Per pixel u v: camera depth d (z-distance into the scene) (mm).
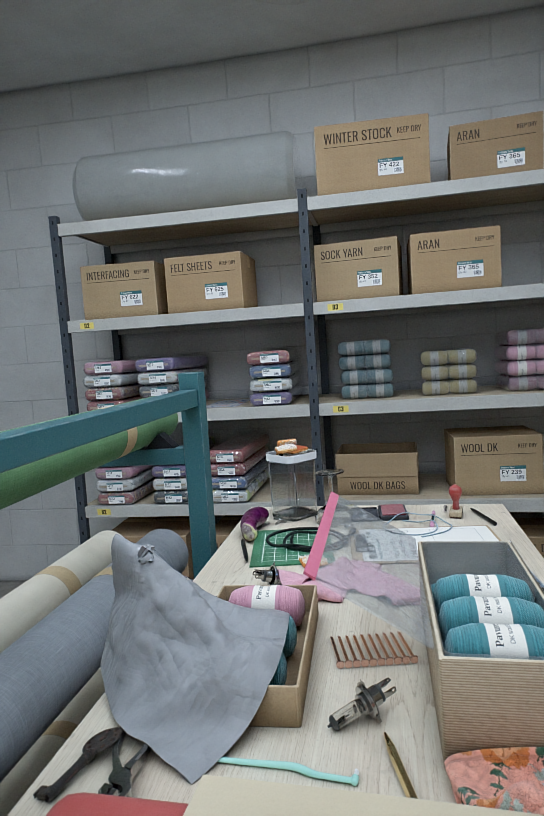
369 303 2665
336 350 3314
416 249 2684
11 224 3580
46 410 3663
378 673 812
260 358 2780
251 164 2802
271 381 2792
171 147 2942
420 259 2685
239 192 2857
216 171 2835
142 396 2921
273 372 2787
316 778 626
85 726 741
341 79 3169
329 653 872
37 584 1319
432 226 3161
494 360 3173
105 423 950
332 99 3187
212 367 3450
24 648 982
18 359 3661
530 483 2713
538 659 610
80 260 3527
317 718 724
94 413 940
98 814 512
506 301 3091
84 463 1107
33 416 3682
